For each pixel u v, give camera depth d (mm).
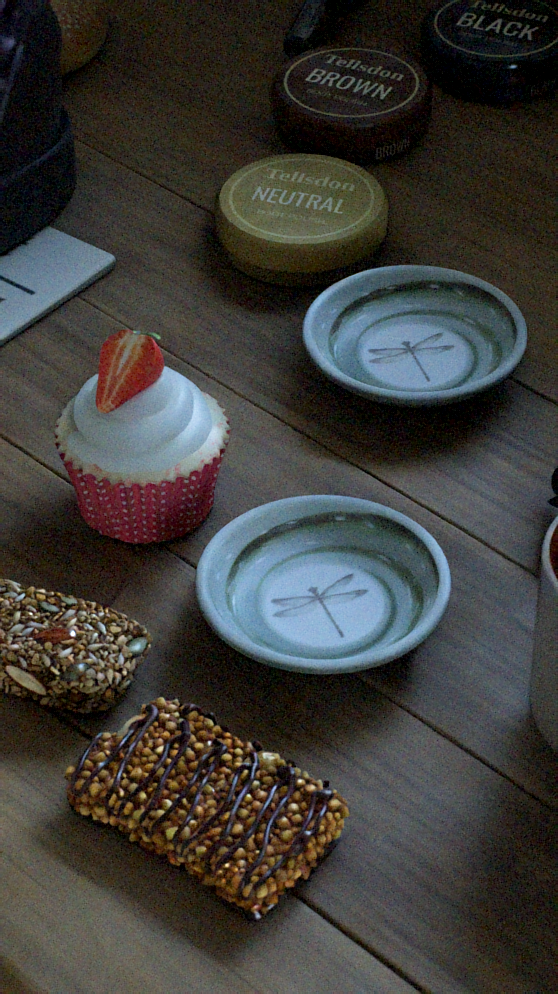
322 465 946
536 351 1004
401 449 954
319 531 895
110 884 777
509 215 1087
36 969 749
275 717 836
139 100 1170
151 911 768
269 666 856
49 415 972
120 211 1092
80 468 887
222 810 777
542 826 795
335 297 999
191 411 891
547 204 1094
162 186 1110
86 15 1176
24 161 1043
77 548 908
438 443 957
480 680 850
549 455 950
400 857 785
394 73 1138
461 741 826
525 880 777
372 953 757
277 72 1142
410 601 867
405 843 790
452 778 813
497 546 907
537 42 1161
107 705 830
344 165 1074
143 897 772
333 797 785
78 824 797
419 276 1012
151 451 880
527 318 1023
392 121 1108
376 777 813
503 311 991
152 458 878
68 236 1063
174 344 1011
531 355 1002
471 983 744
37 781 813
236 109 1162
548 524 917
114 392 879
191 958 752
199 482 896
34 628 838
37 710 839
